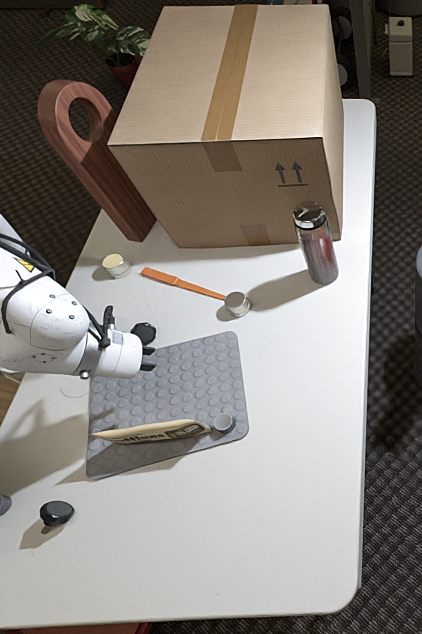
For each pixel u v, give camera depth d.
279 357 0.810
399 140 2.281
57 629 1.095
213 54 0.850
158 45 0.862
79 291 0.875
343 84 2.439
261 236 0.916
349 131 1.138
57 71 2.530
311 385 0.784
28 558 0.642
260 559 0.646
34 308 0.526
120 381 0.776
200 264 0.914
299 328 0.841
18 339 0.537
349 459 0.720
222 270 0.907
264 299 0.873
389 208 2.036
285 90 0.797
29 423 0.741
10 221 1.957
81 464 0.709
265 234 0.913
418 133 2.313
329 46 0.920
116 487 0.692
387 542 1.340
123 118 0.748
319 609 0.616
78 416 0.748
